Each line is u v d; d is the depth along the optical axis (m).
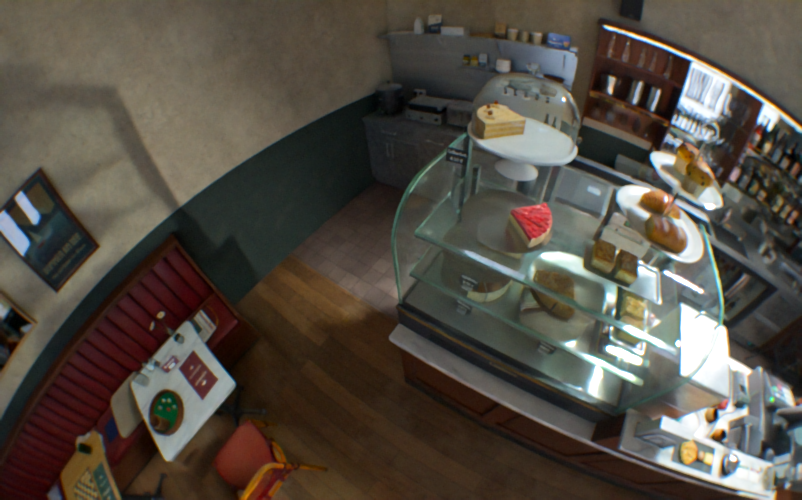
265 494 0.928
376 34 2.294
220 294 1.786
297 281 2.435
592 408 0.653
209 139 1.530
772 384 0.384
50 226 0.736
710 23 0.641
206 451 1.377
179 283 1.602
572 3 1.292
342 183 2.935
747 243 1.114
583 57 1.558
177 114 1.254
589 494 1.028
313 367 1.870
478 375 0.931
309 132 2.262
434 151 2.528
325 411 1.642
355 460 1.409
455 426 1.521
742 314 1.177
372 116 2.735
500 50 1.945
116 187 1.082
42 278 0.723
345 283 2.382
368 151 3.070
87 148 0.832
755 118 0.679
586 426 0.723
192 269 1.675
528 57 1.850
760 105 0.598
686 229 0.472
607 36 1.303
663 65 1.140
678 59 1.018
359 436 1.519
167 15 0.855
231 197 1.880
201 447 1.392
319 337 2.040
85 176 0.876
